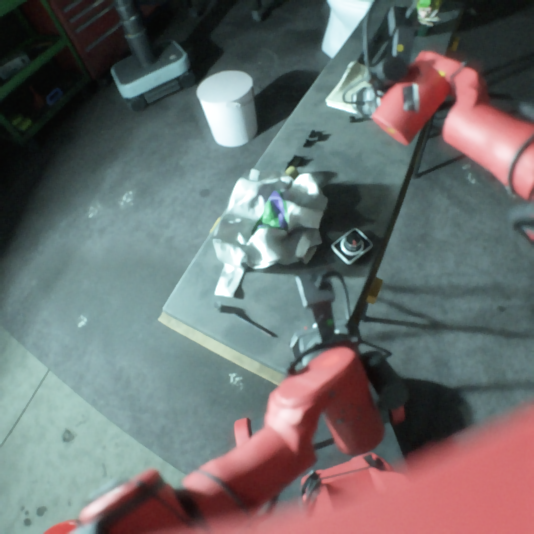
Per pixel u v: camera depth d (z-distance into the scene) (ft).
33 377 4.769
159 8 9.640
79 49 7.174
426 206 5.367
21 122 7.167
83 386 4.625
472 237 4.993
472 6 8.569
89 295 5.364
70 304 5.328
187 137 6.881
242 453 1.033
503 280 4.589
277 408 1.132
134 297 5.240
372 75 1.369
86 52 7.370
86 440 4.233
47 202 6.611
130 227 5.926
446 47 3.542
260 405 4.259
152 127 7.237
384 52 3.506
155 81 7.167
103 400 4.496
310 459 1.053
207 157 6.501
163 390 4.490
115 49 8.080
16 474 4.076
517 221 0.803
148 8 10.032
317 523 0.170
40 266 5.808
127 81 7.016
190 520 0.857
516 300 4.416
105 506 0.733
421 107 1.315
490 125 1.056
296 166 2.843
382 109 1.388
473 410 3.837
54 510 3.812
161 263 5.476
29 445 4.256
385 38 3.737
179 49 7.406
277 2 9.576
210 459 3.990
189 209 5.933
